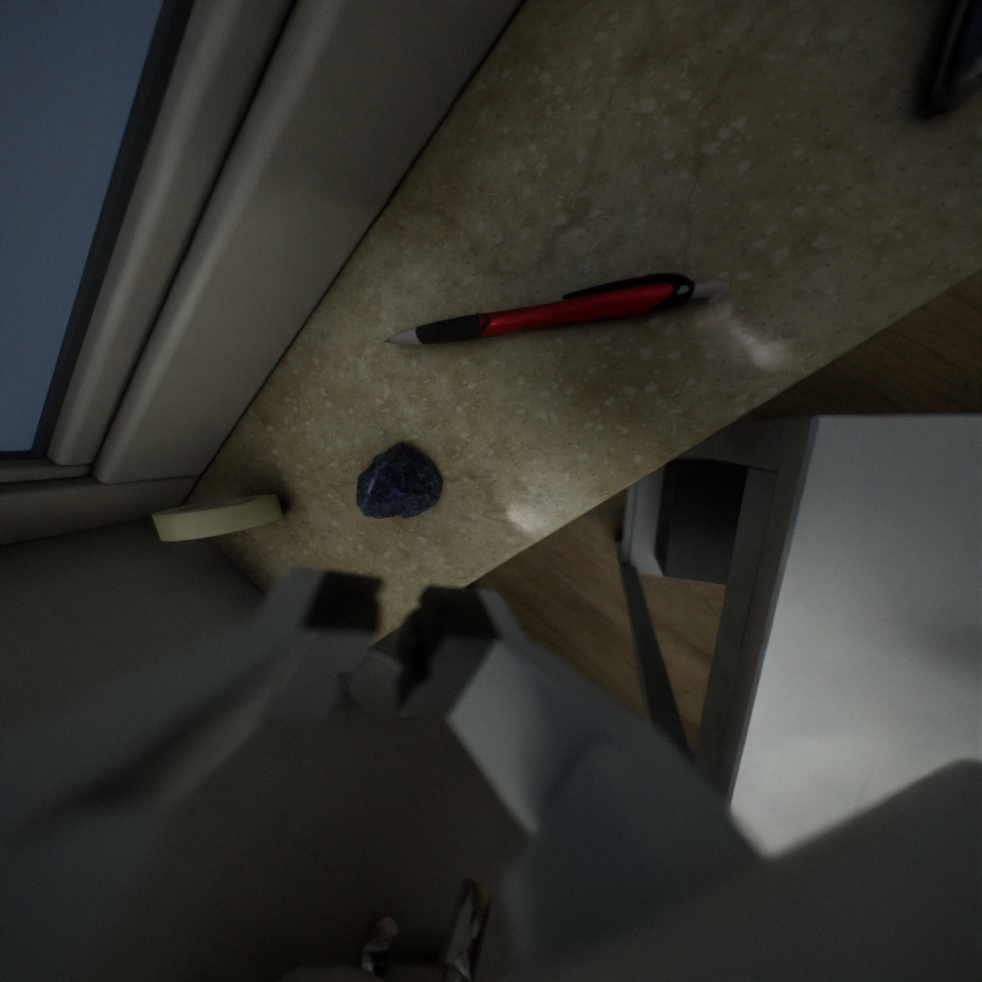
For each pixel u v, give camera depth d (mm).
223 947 455
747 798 140
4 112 81
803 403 677
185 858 492
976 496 96
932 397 613
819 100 94
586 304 114
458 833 715
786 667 124
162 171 98
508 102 118
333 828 609
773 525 124
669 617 865
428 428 158
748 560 144
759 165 101
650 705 319
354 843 609
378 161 123
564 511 145
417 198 136
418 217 138
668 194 109
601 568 896
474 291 137
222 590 216
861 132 92
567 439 138
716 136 102
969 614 103
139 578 194
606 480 136
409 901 592
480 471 154
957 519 99
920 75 87
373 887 580
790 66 94
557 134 116
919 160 90
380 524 181
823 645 118
